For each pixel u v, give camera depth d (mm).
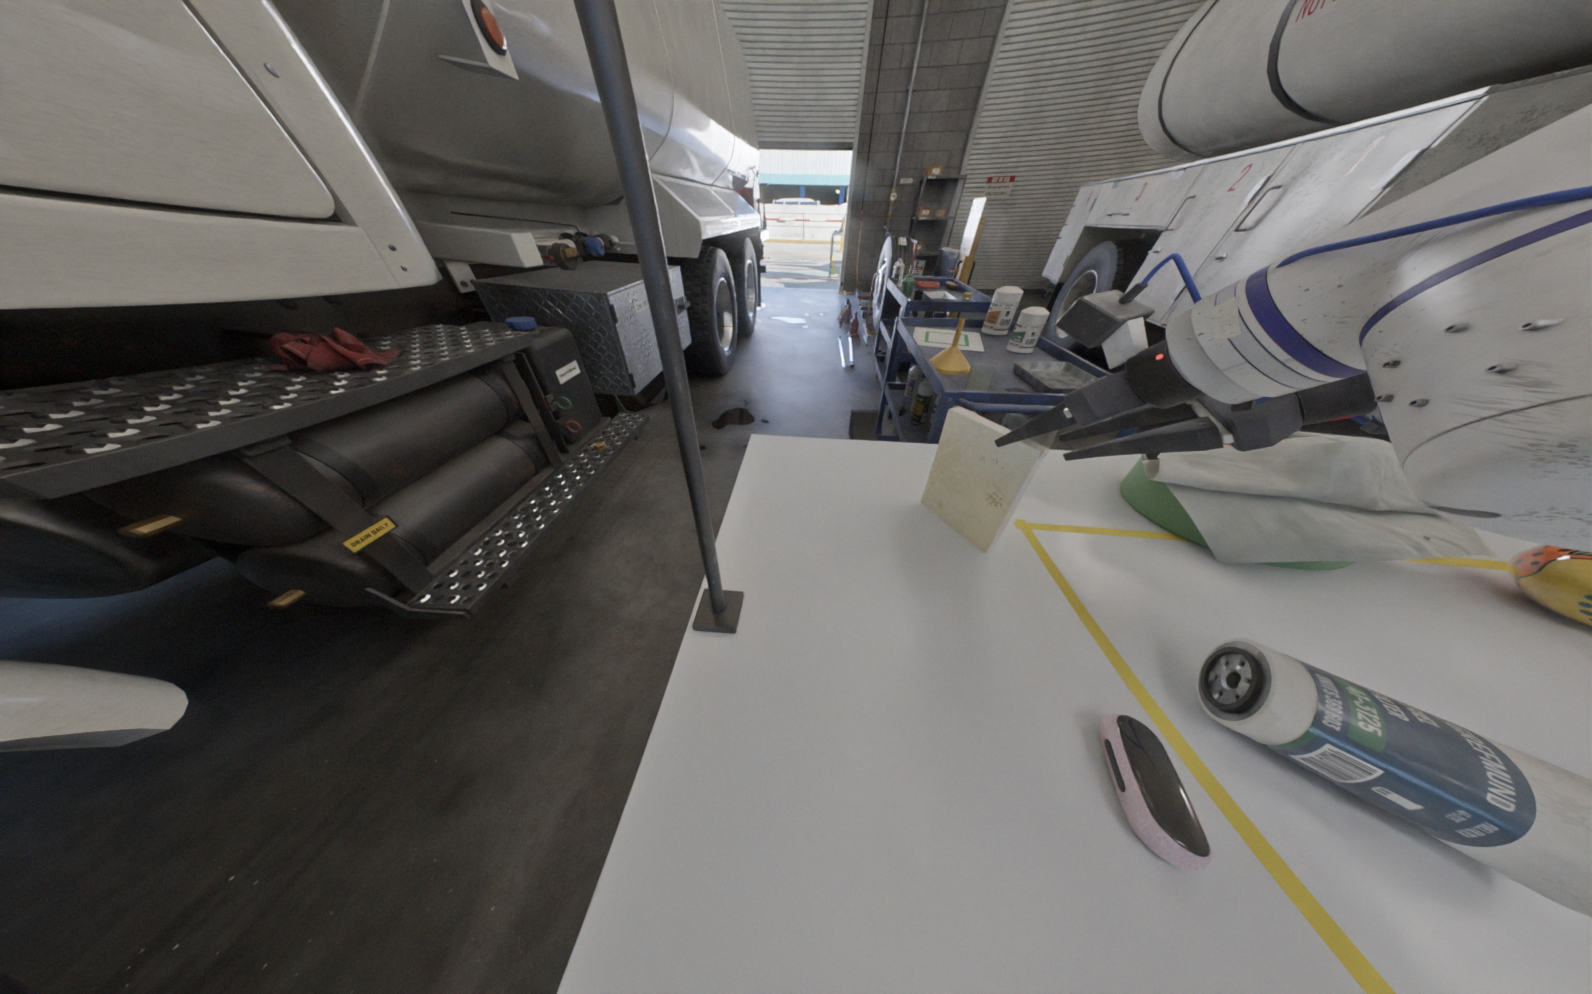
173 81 705
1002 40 5263
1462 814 343
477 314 1680
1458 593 587
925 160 5990
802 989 281
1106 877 329
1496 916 354
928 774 367
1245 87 2815
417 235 988
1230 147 3321
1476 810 340
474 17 987
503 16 1086
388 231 923
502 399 1126
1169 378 344
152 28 699
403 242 950
